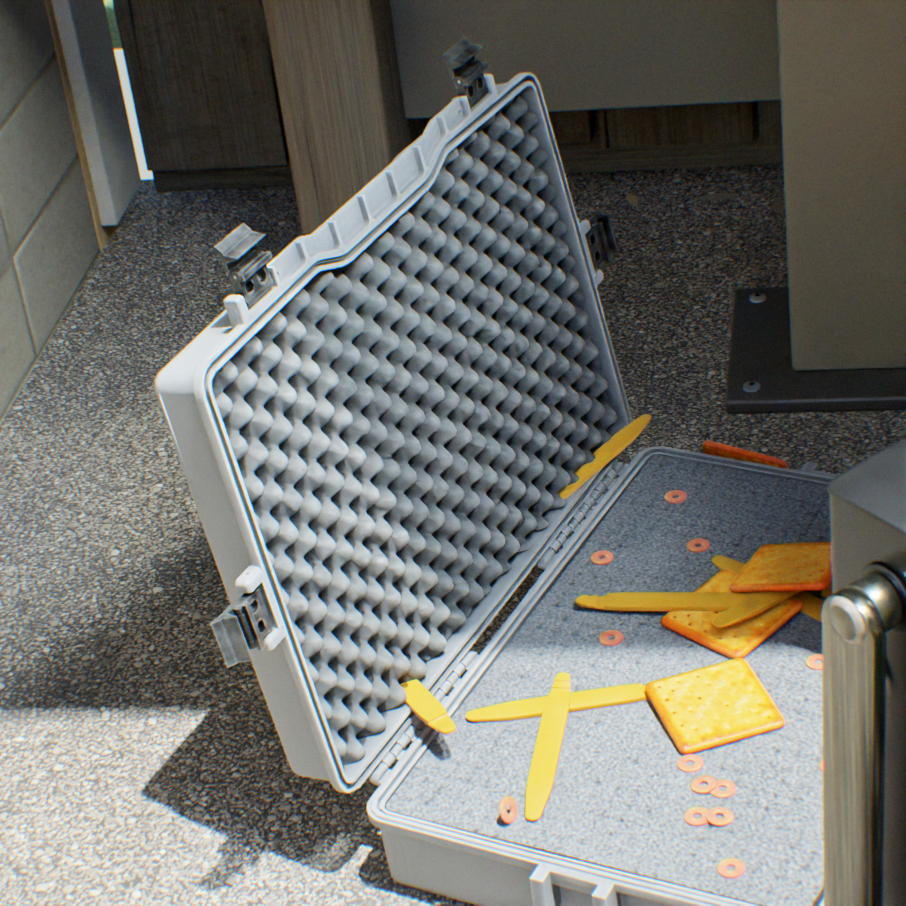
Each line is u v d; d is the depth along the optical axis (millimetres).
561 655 1389
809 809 1245
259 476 1238
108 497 1716
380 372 1323
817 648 1365
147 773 1431
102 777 1433
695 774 1281
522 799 1281
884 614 729
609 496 1528
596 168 2090
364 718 1305
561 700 1342
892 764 779
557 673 1374
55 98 1969
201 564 1623
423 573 1366
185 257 2048
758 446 1667
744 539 1471
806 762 1278
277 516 1250
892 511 728
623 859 1229
